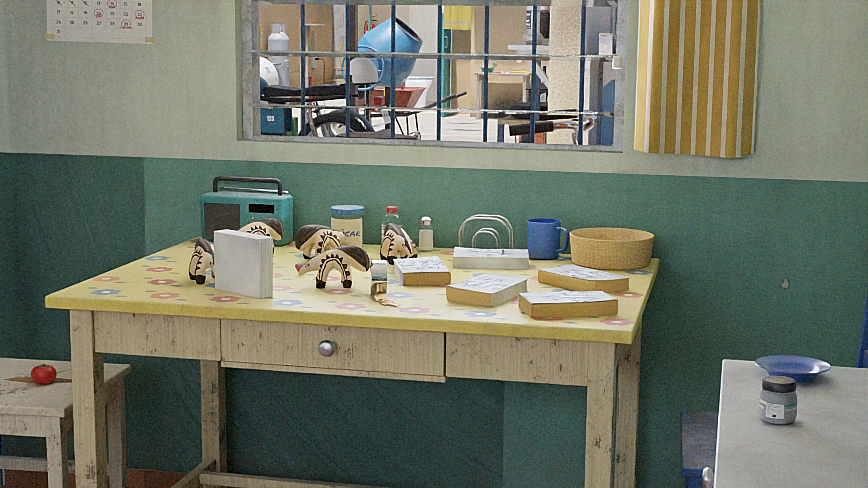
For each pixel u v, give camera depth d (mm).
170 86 3508
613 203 3297
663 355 3328
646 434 3369
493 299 2700
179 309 2692
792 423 1758
